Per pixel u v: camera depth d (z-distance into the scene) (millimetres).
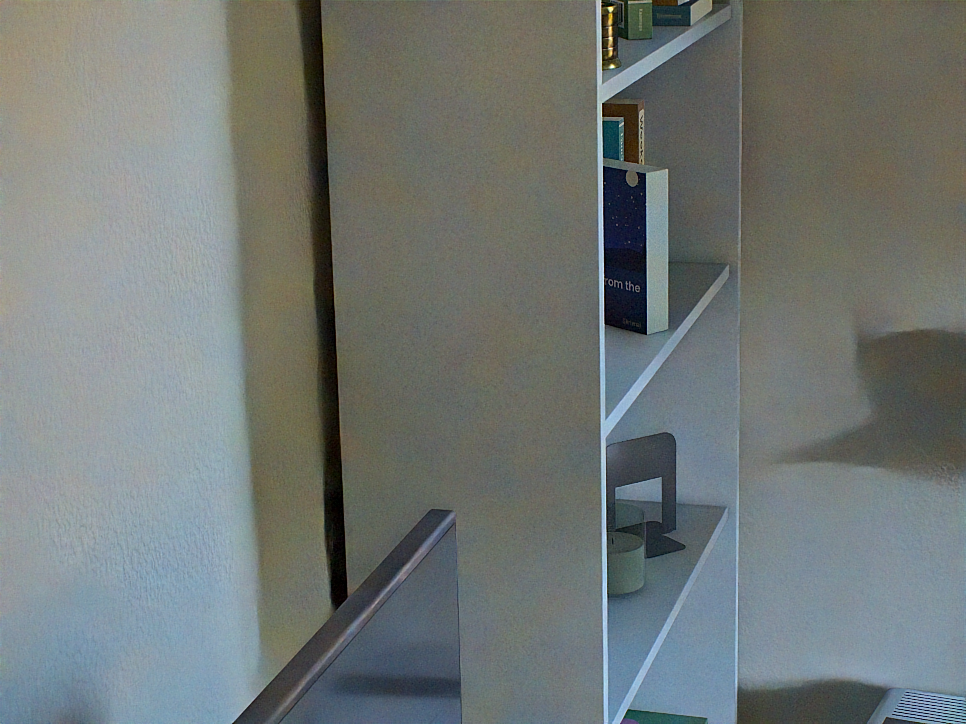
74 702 1649
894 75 2763
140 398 1734
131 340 1712
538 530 2093
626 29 2348
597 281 2006
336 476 2196
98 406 1662
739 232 2764
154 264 1746
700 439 2849
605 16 2108
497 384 2063
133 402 1722
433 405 2089
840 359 2886
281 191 2007
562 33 1951
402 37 1996
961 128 2757
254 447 1976
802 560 2980
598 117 1965
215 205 1860
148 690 1779
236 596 1954
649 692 2972
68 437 1616
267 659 2037
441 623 1733
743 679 3054
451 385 2077
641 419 2866
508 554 2109
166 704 1816
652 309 2428
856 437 2909
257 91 1938
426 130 2014
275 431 2025
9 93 1501
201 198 1830
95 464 1662
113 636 1709
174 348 1793
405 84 2008
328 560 2186
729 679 2931
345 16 2006
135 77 1694
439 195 2028
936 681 2971
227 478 1918
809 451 2934
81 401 1633
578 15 1942
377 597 1579
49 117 1560
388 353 2088
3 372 1514
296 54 2026
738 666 3051
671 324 2476
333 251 2075
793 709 3045
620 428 2878
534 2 1951
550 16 1950
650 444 2720
